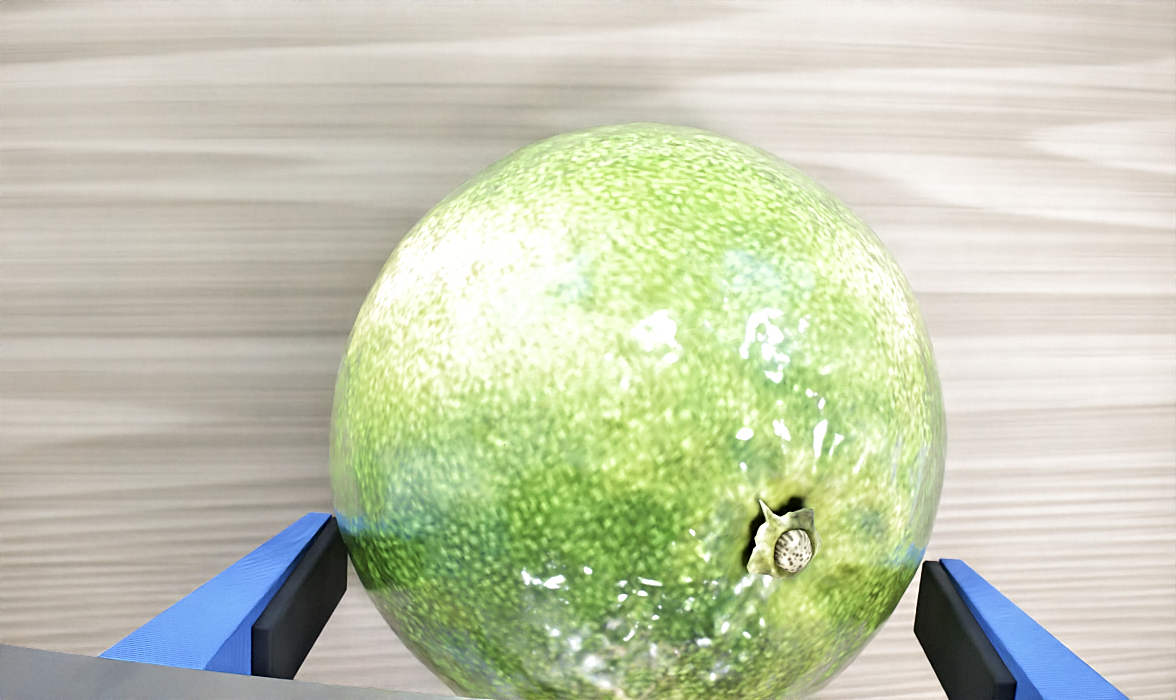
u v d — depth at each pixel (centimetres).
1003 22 16.9
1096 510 17.8
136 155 15.6
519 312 11.1
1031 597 17.8
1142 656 18.2
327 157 16.0
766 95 16.6
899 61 16.8
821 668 12.3
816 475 11.3
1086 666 11.0
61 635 16.1
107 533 16.0
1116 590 18.0
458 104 16.1
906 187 17.0
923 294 17.1
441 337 11.4
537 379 10.9
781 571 11.3
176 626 10.6
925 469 12.4
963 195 17.1
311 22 15.8
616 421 10.8
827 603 11.8
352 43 15.9
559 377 10.9
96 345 15.8
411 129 16.1
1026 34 17.0
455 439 11.1
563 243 11.4
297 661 12.2
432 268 11.9
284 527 16.3
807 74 16.6
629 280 11.1
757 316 11.2
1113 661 18.1
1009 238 17.2
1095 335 17.5
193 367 16.0
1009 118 17.1
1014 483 17.6
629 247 11.3
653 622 11.1
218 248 15.9
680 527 10.9
